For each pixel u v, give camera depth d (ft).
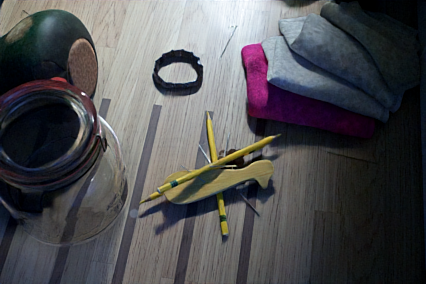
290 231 2.304
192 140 2.511
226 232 2.280
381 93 2.474
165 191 2.331
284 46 2.563
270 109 2.483
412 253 2.256
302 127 2.538
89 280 2.215
